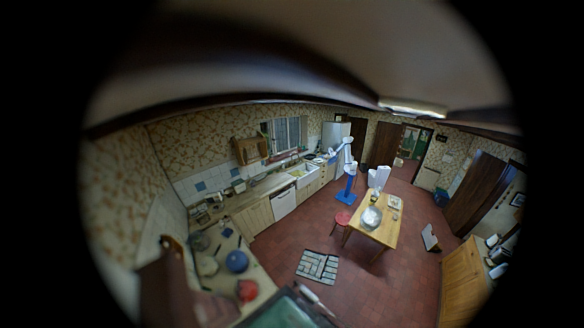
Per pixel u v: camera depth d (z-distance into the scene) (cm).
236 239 110.3
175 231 77.4
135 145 52.6
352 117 397.5
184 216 117.9
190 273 61.4
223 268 80.6
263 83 55.1
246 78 42.0
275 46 15.7
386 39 13.2
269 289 70.5
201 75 26.6
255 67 18.6
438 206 224.3
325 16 10.6
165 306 11.8
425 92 36.8
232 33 10.3
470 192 124.6
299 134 306.9
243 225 167.0
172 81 22.1
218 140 151.0
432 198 256.5
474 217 104.0
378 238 119.6
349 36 15.2
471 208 113.5
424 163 280.8
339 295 114.5
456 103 31.9
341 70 32.2
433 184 267.5
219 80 36.6
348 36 15.3
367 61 25.1
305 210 265.9
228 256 82.9
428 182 279.5
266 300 64.6
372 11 7.7
